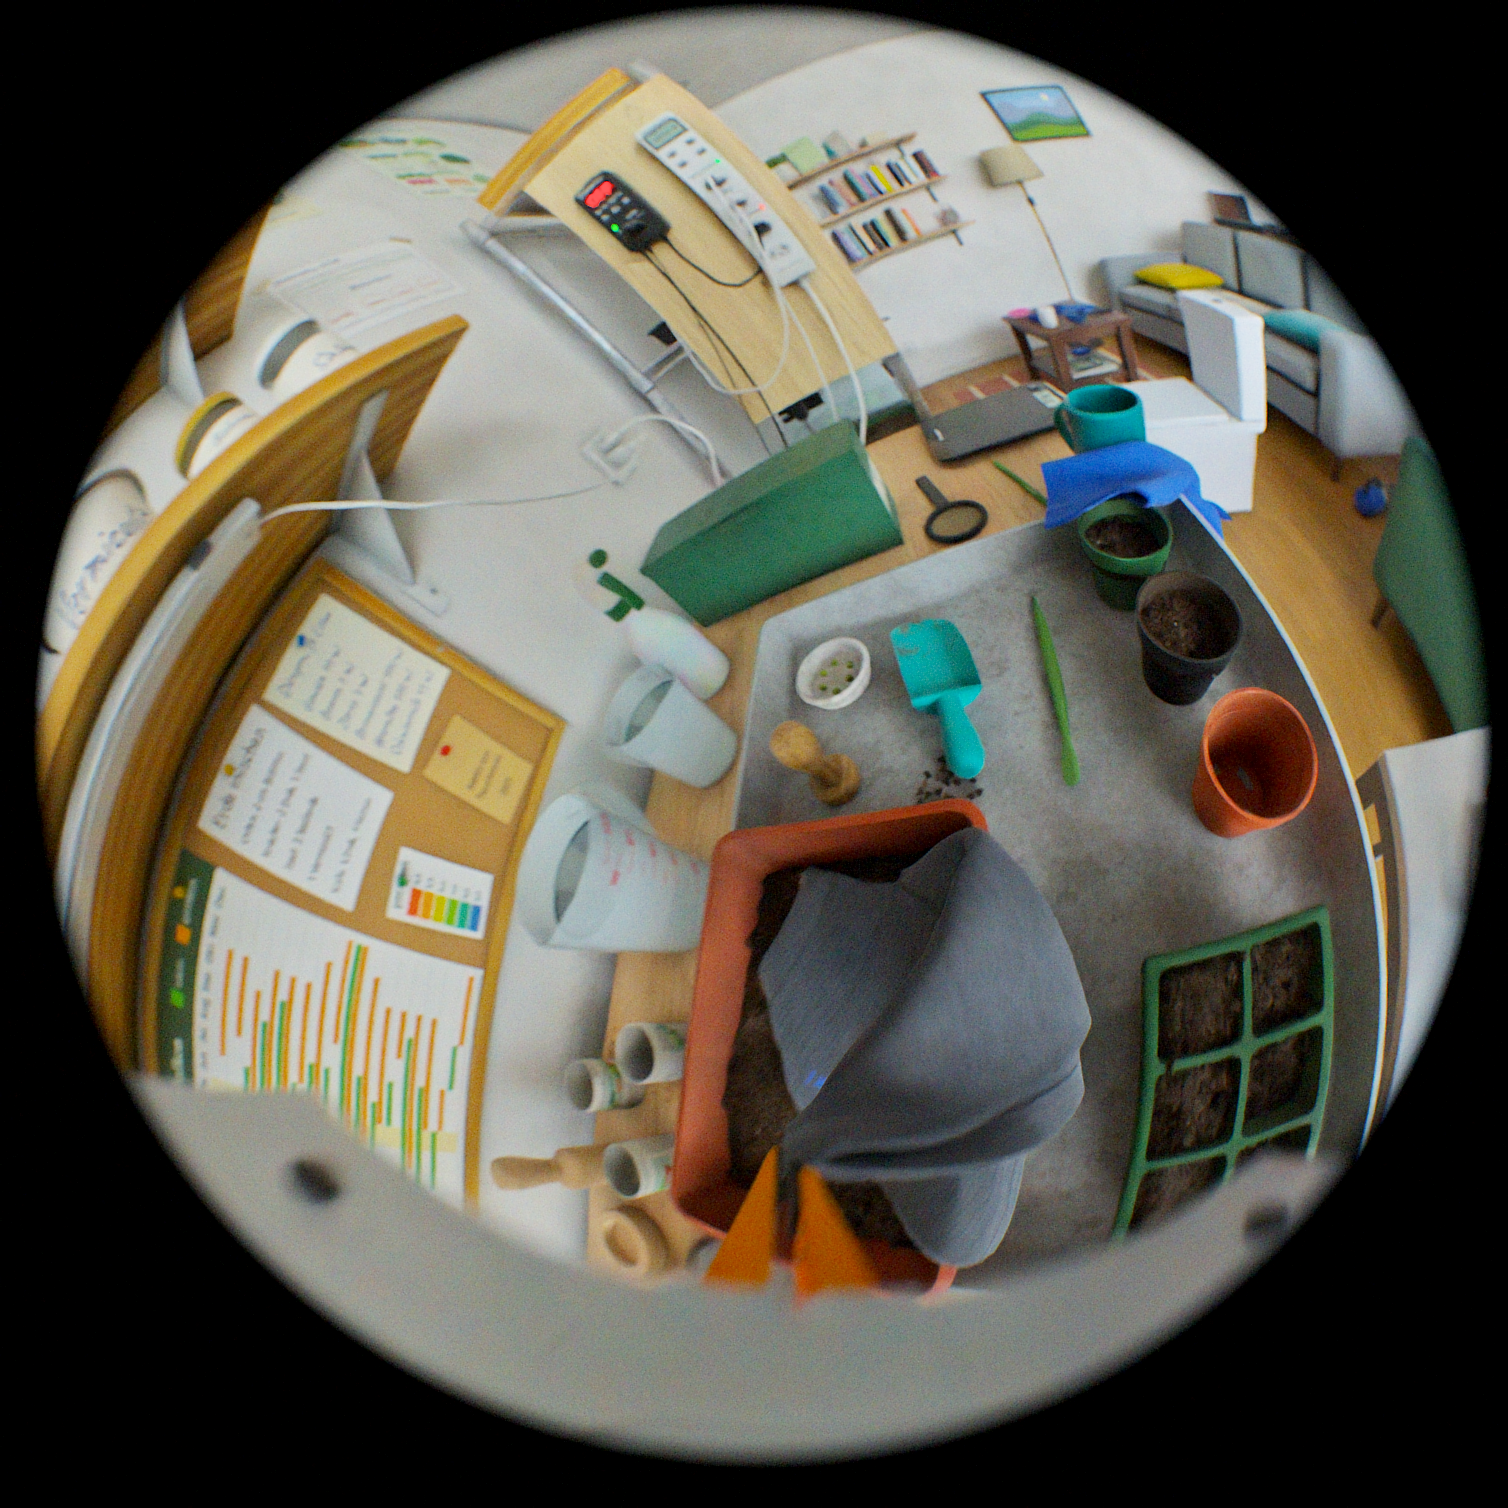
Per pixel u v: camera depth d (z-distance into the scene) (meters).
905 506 0.477
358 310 0.195
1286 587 0.558
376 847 0.249
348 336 0.198
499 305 0.390
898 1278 0.084
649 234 0.337
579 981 0.380
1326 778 0.100
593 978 0.394
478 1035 0.265
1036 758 0.261
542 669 0.434
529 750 0.395
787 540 0.461
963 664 0.318
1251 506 0.662
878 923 0.208
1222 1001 0.095
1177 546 0.236
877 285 1.662
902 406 0.827
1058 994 0.125
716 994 0.233
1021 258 1.224
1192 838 0.170
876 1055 0.116
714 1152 0.186
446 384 0.334
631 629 0.444
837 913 0.226
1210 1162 0.053
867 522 0.427
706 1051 0.213
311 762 0.213
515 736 0.384
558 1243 0.211
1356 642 0.359
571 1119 0.307
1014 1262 0.087
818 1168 0.070
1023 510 0.362
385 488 0.284
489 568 0.391
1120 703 0.235
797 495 0.409
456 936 0.286
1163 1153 0.074
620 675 0.529
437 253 0.264
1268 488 0.621
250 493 0.092
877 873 0.233
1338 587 0.412
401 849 0.266
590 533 0.524
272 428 0.082
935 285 1.577
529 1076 0.295
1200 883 0.156
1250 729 0.142
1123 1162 0.101
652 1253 0.183
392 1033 0.207
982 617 0.339
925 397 2.133
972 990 0.126
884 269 1.554
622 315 0.665
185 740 0.112
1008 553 0.323
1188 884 0.161
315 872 0.198
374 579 0.279
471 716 0.348
